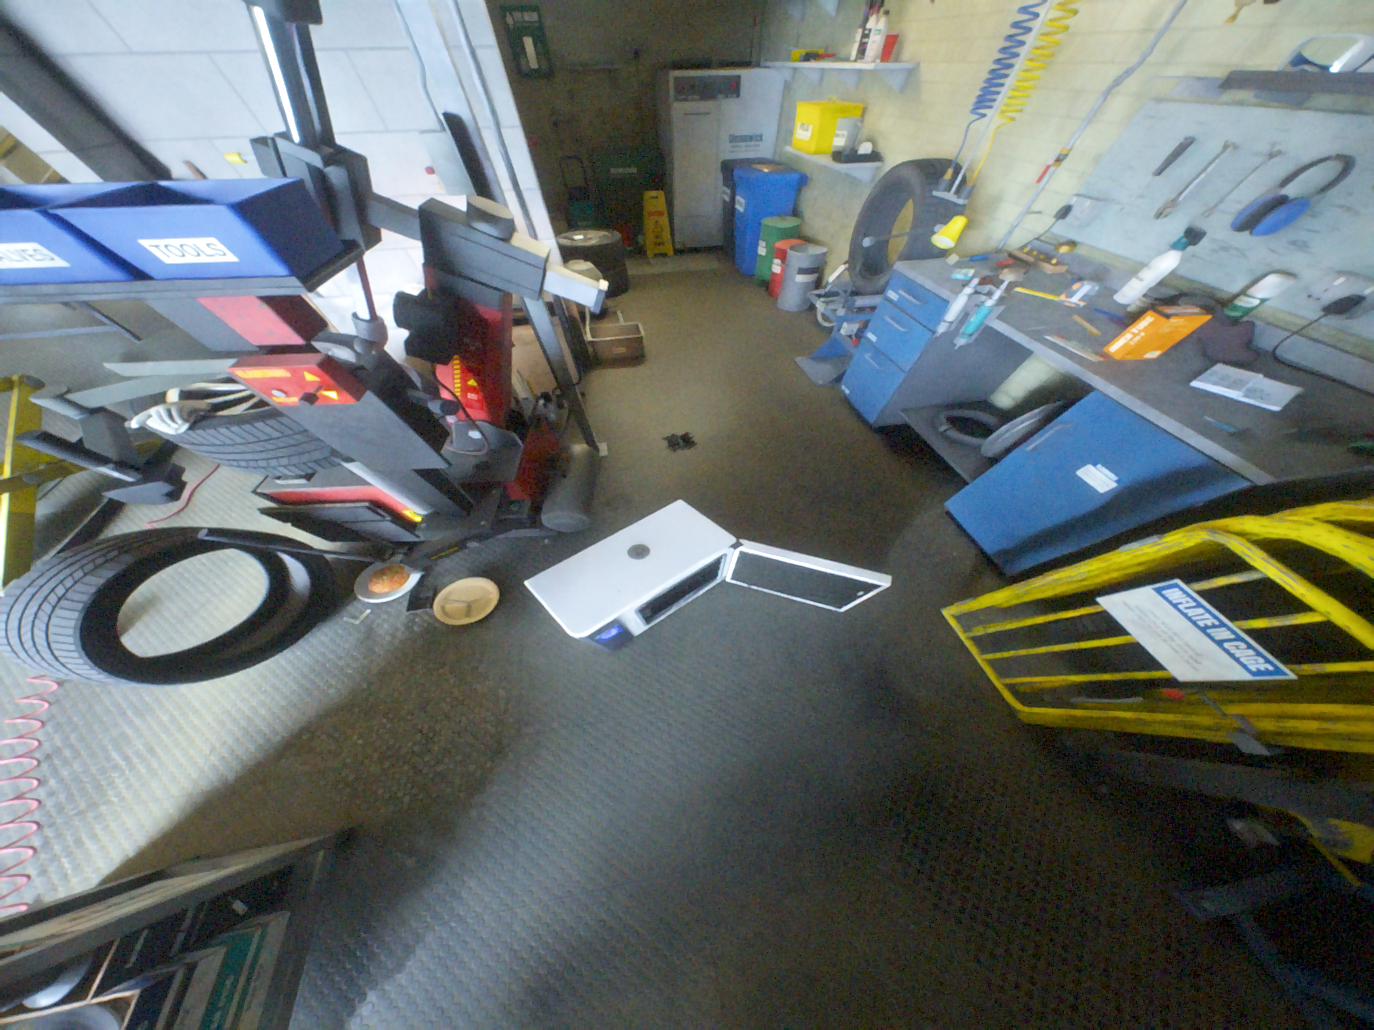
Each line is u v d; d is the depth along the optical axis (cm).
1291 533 63.4
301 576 155.3
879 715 127.1
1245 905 95.4
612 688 133.7
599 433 224.7
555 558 168.9
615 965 92.9
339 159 66.2
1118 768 111.5
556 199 420.3
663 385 256.5
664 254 426.3
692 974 91.8
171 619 152.8
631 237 437.4
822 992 89.8
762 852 105.7
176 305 55.4
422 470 100.7
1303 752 118.8
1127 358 111.7
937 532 175.1
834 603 142.4
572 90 348.6
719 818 110.5
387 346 233.3
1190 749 119.7
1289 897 96.2
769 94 322.5
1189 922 96.1
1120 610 86.8
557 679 135.9
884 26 201.6
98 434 67.3
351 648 144.2
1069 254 155.9
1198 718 78.2
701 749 121.6
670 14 318.5
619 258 329.4
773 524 179.4
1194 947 93.5
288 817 112.1
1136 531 111.0
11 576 157.7
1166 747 120.2
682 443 217.8
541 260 82.6
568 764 119.5
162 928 74.7
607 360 278.7
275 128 146.3
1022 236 173.0
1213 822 108.4
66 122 128.2
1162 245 130.4
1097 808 110.8
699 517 128.8
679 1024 87.1
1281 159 105.0
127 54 126.5
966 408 192.7
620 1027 87.0
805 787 114.9
